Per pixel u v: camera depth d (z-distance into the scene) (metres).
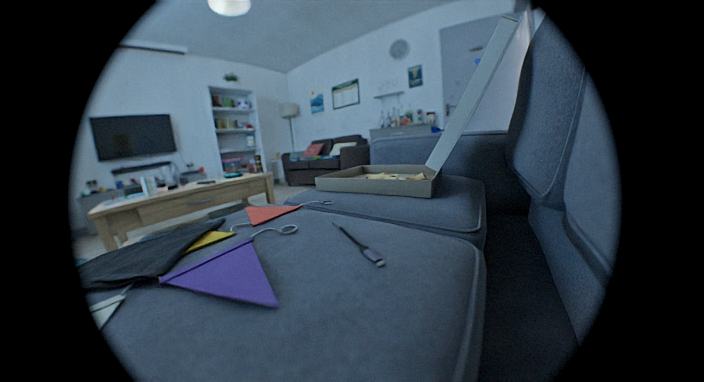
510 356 0.193
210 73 2.666
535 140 0.227
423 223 0.331
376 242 0.234
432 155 0.369
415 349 0.105
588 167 0.093
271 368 0.095
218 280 0.174
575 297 0.214
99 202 1.587
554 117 0.193
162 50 1.972
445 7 1.890
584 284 0.200
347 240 0.246
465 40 1.791
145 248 0.251
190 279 0.175
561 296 0.254
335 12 2.049
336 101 3.266
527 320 0.235
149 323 0.120
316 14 2.054
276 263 0.211
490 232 0.519
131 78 1.868
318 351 0.106
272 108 3.685
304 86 3.607
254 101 3.084
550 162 0.204
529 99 0.307
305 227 0.300
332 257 0.209
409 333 0.115
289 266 0.203
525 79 0.322
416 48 2.264
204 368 0.092
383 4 1.934
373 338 0.112
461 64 1.903
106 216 0.691
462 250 0.217
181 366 0.091
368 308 0.136
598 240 0.085
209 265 0.201
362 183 0.475
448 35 1.872
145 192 0.855
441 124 2.389
